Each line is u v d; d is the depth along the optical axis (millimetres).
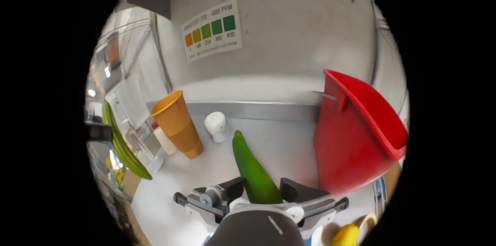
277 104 257
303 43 163
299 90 232
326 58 160
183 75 289
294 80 221
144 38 185
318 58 169
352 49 107
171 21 167
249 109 290
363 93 109
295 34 157
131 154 73
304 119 260
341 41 115
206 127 223
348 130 69
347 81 126
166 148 210
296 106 245
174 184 155
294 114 260
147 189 118
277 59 204
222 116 240
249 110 292
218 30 184
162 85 346
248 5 140
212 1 137
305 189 74
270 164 189
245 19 163
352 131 60
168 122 137
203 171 189
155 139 391
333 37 121
